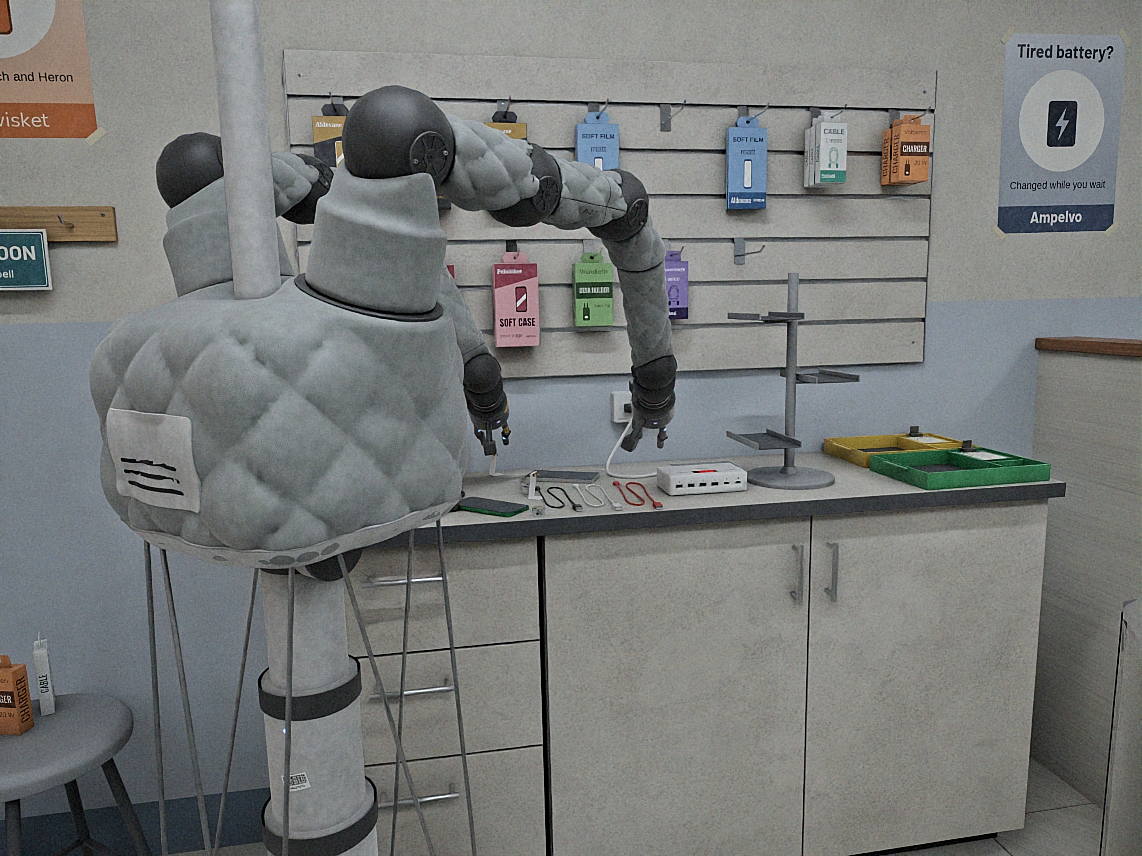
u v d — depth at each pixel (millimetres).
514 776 1551
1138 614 662
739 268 1894
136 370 825
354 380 823
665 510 1493
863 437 2018
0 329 1646
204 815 903
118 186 1646
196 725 1843
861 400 2024
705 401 1949
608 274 1784
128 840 1855
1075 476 1996
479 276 1787
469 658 1497
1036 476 1651
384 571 1443
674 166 1829
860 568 1620
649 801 1613
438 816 1534
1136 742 622
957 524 1645
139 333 840
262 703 987
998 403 2097
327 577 950
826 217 1914
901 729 1697
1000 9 1934
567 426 1896
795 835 1689
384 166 805
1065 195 2040
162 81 1632
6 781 1346
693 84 1809
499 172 897
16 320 1649
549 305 1825
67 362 1679
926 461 1817
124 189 1649
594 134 1744
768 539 1572
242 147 875
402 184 810
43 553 1727
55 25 1582
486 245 1780
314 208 1194
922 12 1900
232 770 1875
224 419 763
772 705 1631
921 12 1899
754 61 1845
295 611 962
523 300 1738
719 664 1595
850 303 1959
